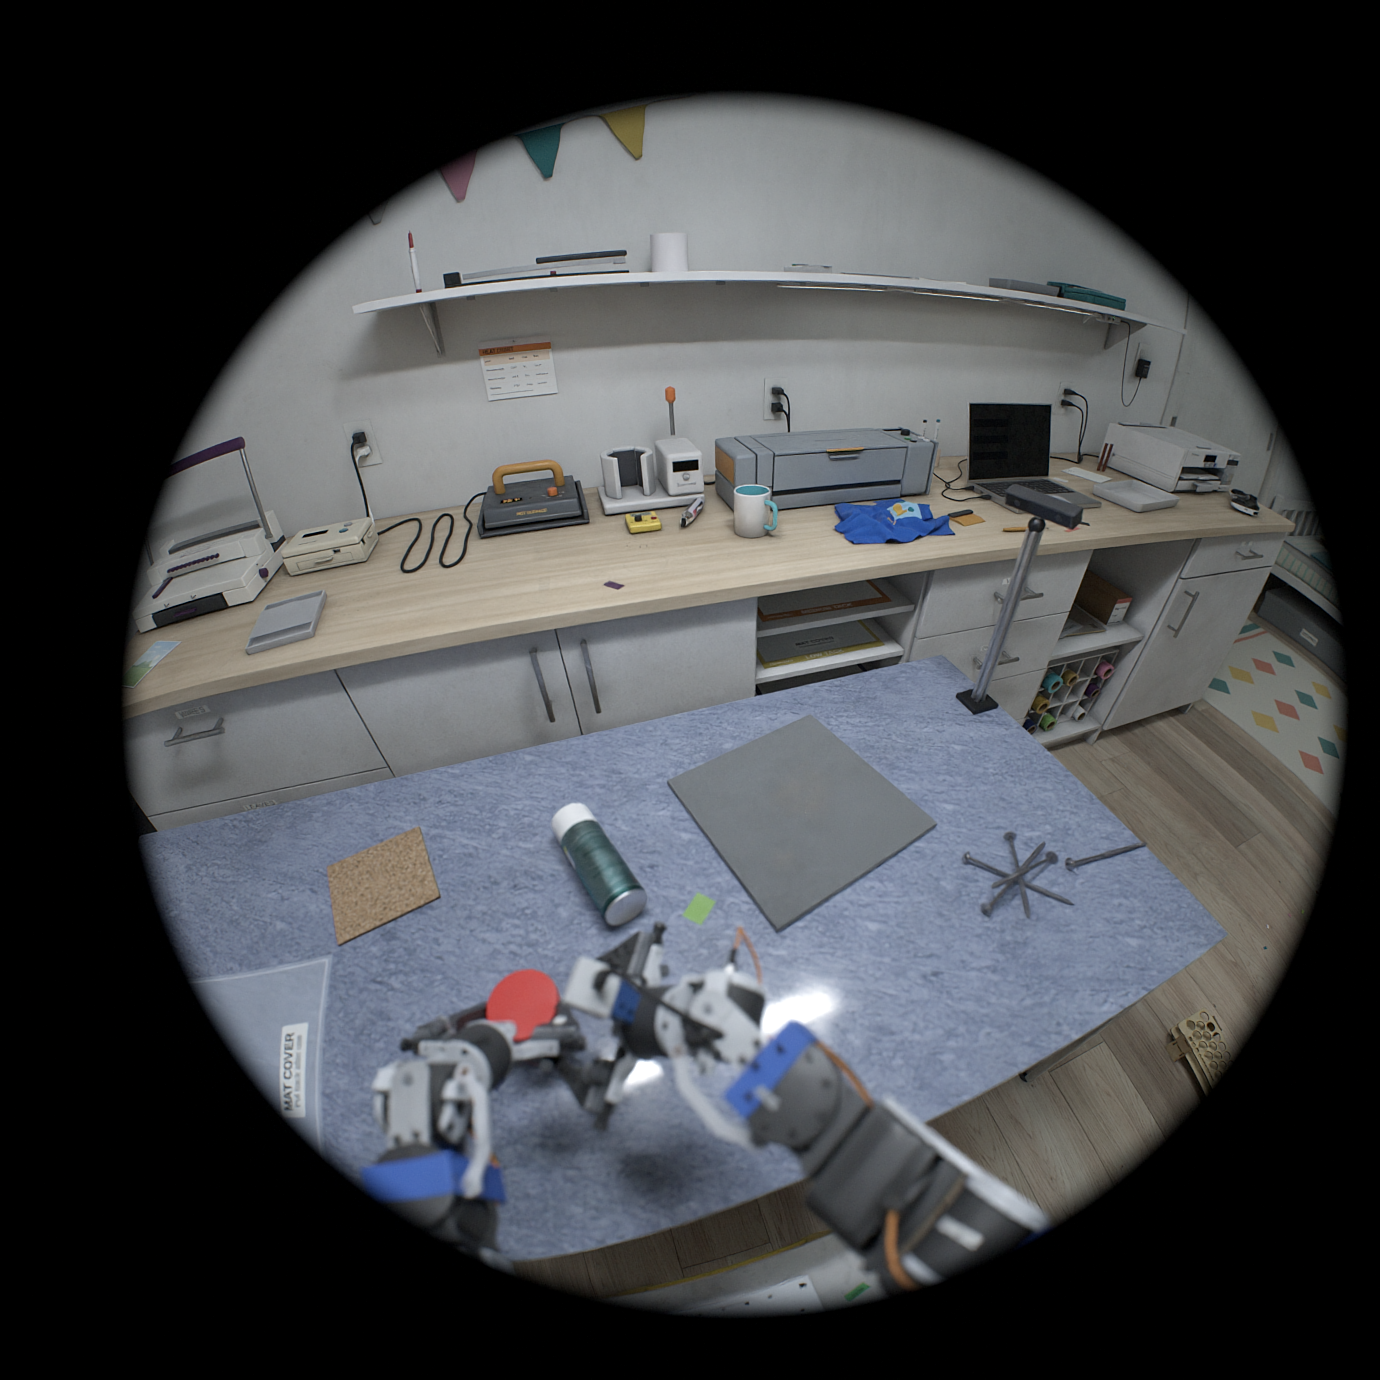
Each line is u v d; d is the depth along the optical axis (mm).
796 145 1102
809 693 1078
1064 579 1313
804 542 1177
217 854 756
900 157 1165
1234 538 1442
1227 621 1719
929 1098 533
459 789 880
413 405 1234
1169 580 1517
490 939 677
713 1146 503
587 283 1006
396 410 1227
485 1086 381
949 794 869
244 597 995
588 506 1370
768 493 1149
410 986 623
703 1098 330
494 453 1369
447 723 1029
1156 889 717
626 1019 403
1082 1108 1038
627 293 1230
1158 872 739
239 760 924
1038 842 791
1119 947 653
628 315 1263
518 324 1201
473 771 913
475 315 1158
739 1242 886
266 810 833
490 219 1039
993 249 1381
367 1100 514
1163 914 685
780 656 1311
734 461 1226
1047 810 839
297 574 1098
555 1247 421
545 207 1059
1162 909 691
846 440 1329
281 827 807
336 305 1035
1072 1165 945
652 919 704
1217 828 1624
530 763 928
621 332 1283
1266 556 1564
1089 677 1773
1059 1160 959
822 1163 282
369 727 978
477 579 1051
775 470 1259
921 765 921
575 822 753
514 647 975
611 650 1043
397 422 1244
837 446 1279
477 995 619
